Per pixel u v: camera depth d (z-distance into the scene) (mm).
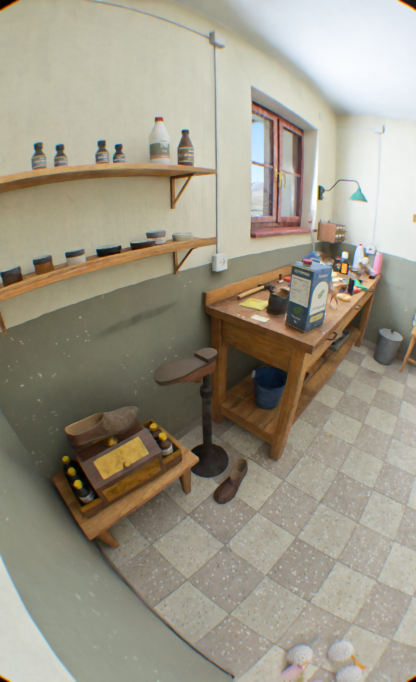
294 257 1925
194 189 1026
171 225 1018
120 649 191
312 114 1446
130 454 886
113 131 668
